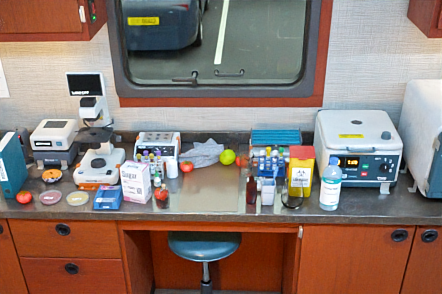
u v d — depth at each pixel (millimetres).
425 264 2114
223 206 2037
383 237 2051
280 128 2445
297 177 2020
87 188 2175
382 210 1985
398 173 2208
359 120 2180
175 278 2934
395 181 2084
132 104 2422
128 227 2136
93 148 2169
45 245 2195
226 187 2153
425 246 2062
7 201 2117
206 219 2018
